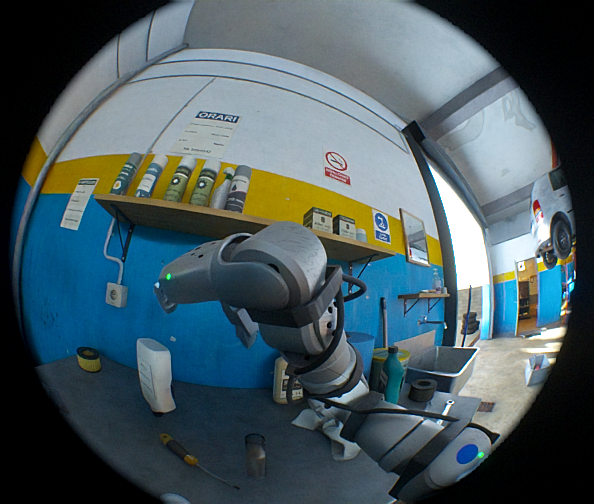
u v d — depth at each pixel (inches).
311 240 4.38
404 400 15.75
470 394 31.38
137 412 7.43
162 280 5.11
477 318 220.94
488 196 119.60
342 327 4.39
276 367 20.04
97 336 13.88
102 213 18.26
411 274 41.39
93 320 14.26
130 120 21.94
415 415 3.25
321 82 55.81
